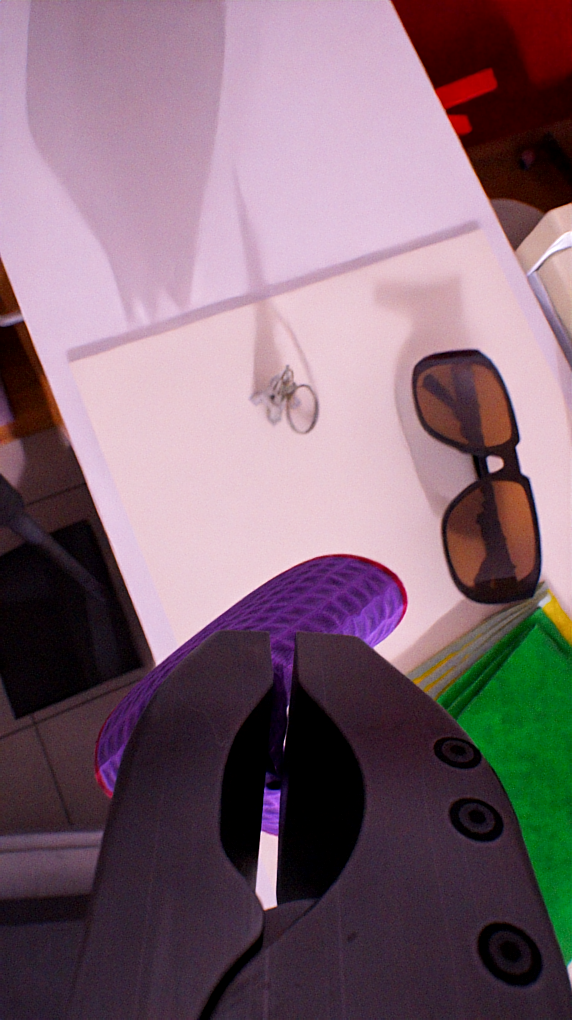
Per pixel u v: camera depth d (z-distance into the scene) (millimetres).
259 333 435
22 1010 826
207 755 122
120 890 99
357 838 120
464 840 110
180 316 434
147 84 461
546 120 1391
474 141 1358
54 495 1191
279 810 196
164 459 413
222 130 462
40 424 1109
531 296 468
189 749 124
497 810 115
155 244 441
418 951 94
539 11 1076
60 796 1105
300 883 162
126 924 95
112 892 99
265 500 416
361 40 489
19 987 830
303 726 148
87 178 443
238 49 475
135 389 418
